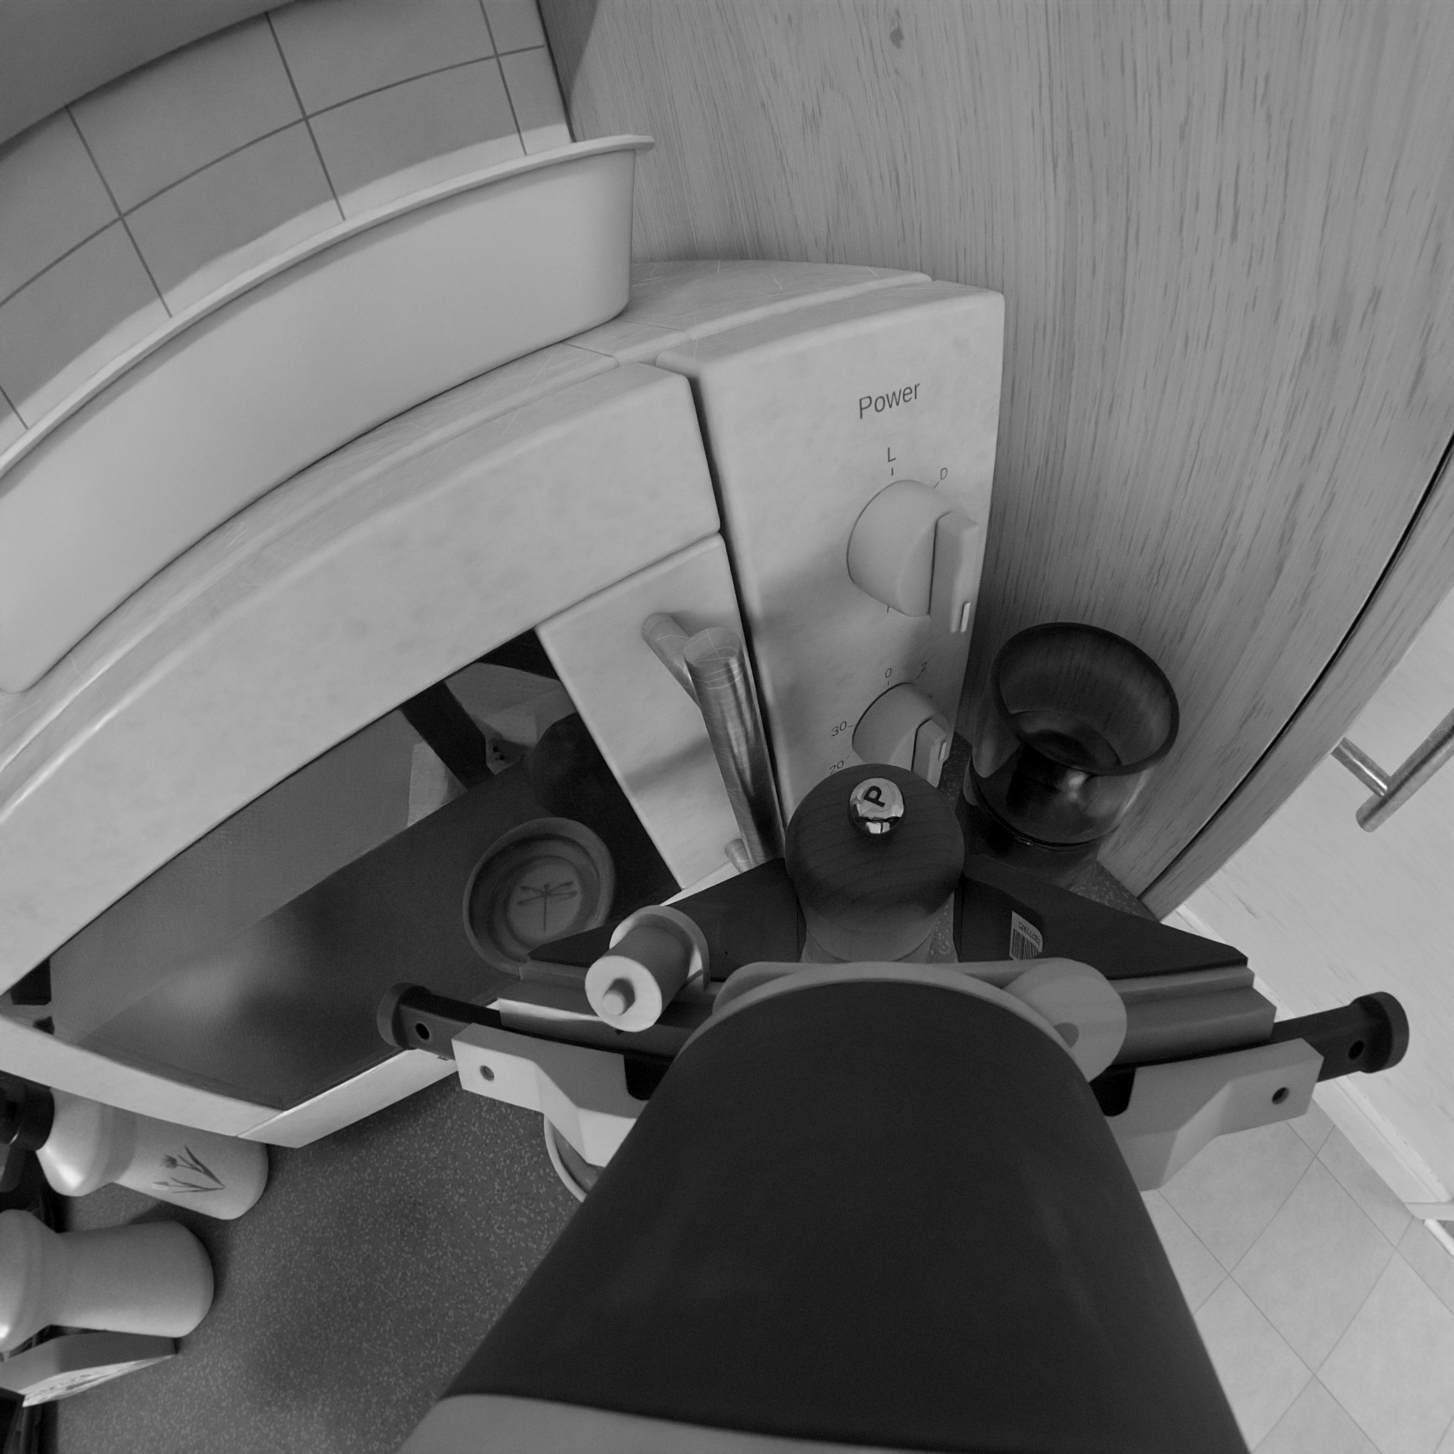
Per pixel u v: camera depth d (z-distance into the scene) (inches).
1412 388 2.64
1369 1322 13.84
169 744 3.69
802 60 5.88
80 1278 4.24
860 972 2.24
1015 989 2.26
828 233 8.30
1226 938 32.70
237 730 4.04
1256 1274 19.87
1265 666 5.76
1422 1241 15.27
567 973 3.66
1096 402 6.24
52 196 5.64
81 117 4.95
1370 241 2.27
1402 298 2.30
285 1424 4.85
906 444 6.19
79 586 4.12
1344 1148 22.57
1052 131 4.18
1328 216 2.46
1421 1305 12.68
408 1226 8.17
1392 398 2.88
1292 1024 2.21
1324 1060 1.98
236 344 3.91
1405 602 3.65
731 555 6.24
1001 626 10.48
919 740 8.75
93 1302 4.18
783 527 6.05
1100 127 3.71
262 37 6.28
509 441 4.17
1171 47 2.48
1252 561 5.33
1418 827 16.68
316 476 5.03
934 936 10.72
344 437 5.45
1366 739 18.70
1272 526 4.87
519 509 4.44
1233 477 5.05
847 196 7.40
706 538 5.73
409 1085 9.27
